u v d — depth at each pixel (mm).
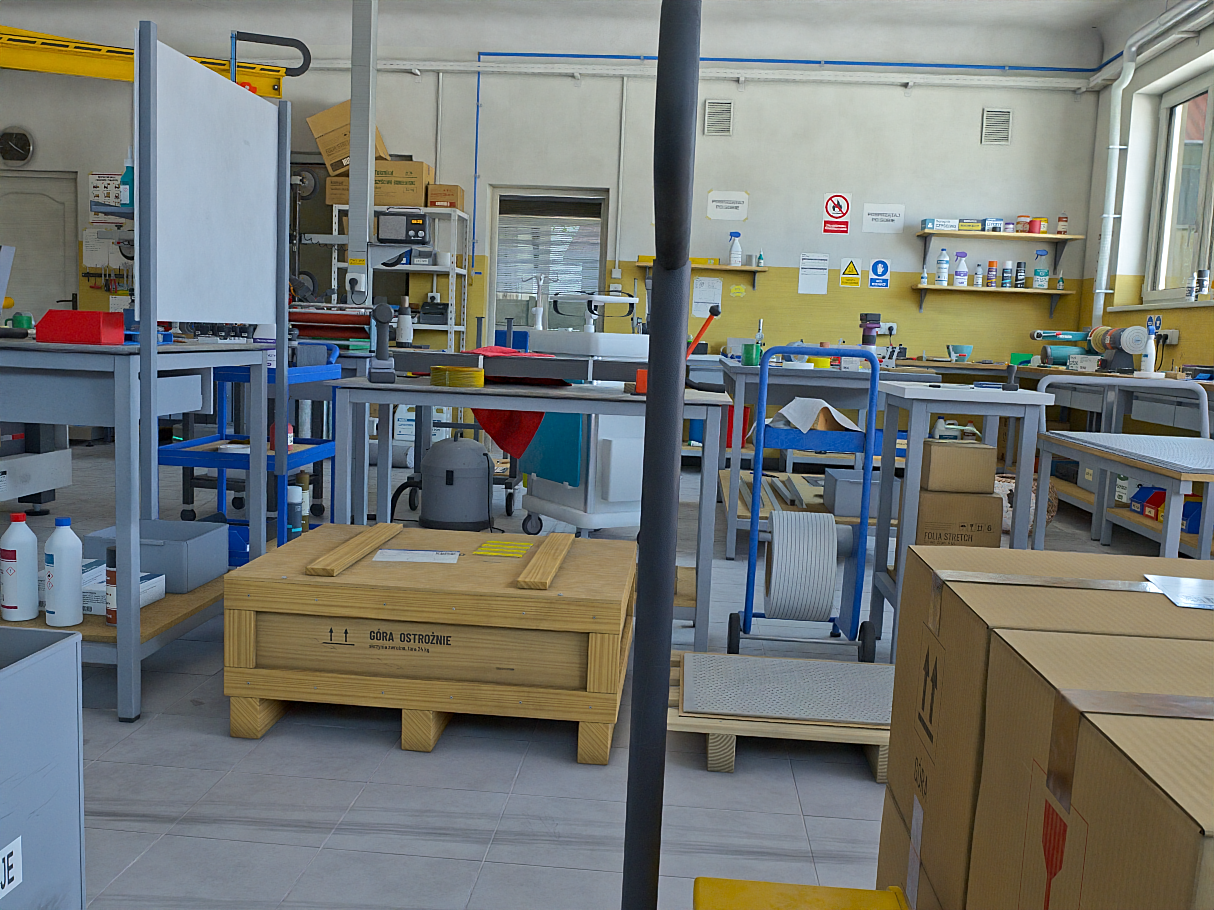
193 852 2014
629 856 980
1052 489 5818
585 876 1992
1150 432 6690
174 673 3021
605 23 7995
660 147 758
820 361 5422
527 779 2413
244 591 2531
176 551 3069
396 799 2281
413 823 2174
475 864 2019
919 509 3286
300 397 4333
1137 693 765
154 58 2447
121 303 8608
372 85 5317
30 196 8668
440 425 5845
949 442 3398
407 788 2338
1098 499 5780
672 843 2137
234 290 3017
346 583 2509
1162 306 6535
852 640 3340
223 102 2880
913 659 1242
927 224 7863
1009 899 846
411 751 2542
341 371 4308
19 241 8713
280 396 3358
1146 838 615
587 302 4695
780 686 2754
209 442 4004
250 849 2036
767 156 8083
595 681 2488
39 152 8523
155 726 2622
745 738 2719
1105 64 7560
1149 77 6964
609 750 2560
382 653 2542
